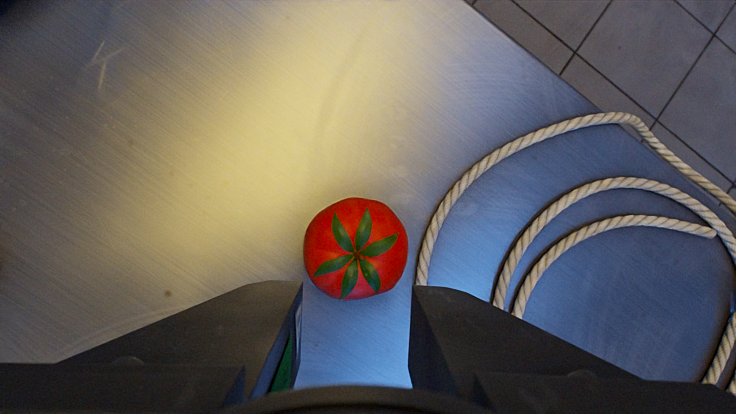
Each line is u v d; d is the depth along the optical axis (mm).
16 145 255
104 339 263
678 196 302
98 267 262
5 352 256
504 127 293
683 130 1305
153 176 265
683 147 1306
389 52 282
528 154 295
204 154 269
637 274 307
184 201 268
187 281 269
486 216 292
